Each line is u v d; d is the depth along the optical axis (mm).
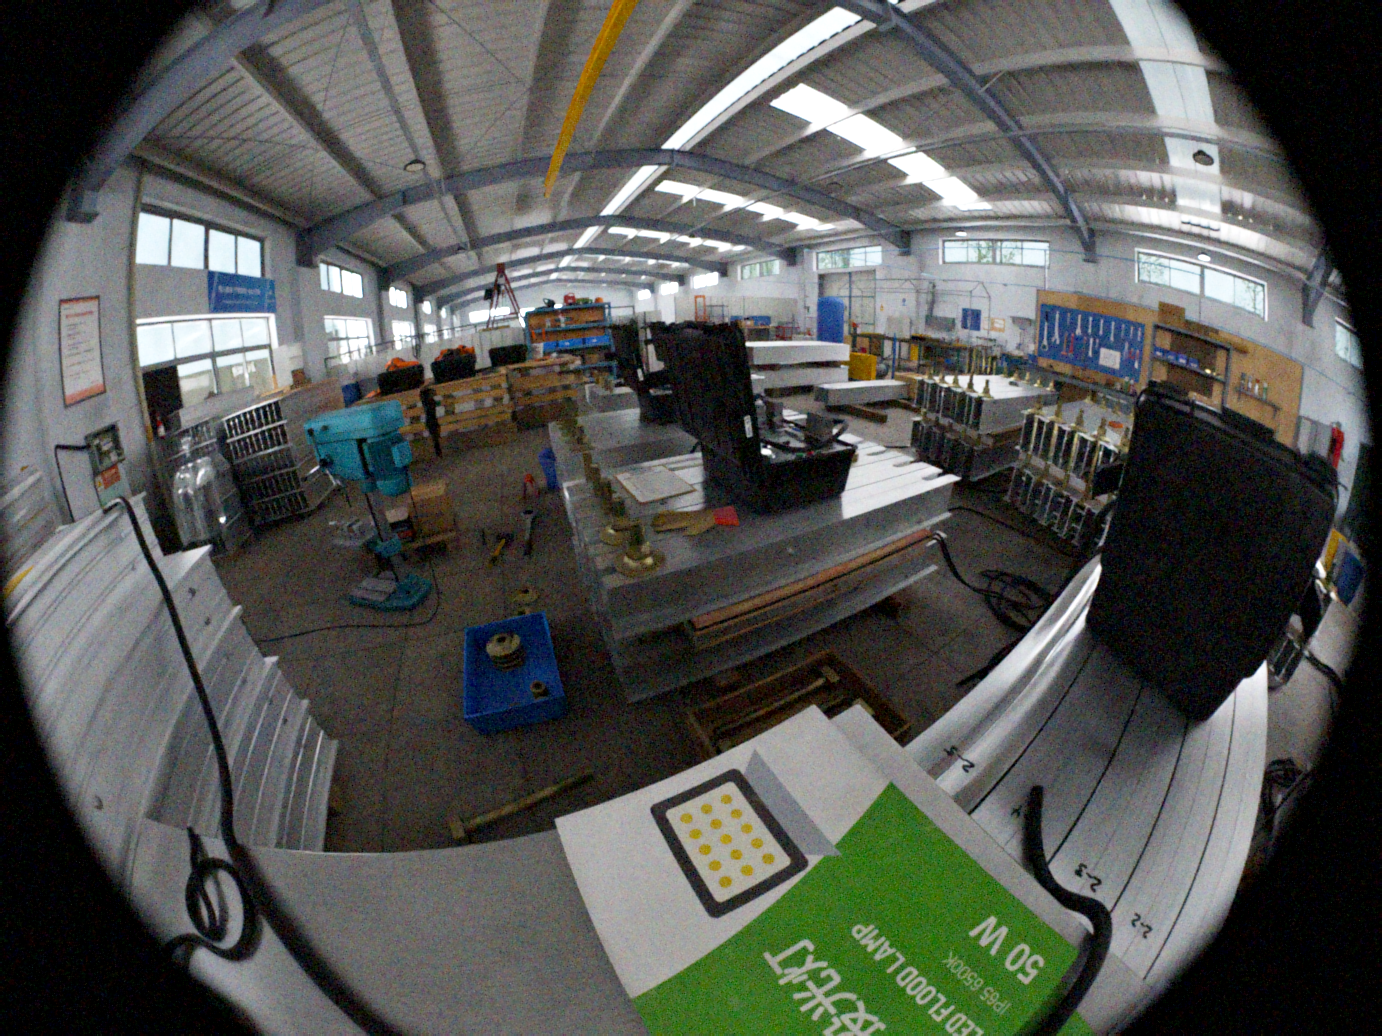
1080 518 1890
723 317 14548
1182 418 321
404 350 6712
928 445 3106
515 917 228
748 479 1305
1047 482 1875
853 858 242
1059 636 651
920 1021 83
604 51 2341
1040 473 1991
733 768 346
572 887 268
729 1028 116
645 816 301
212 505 1785
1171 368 2460
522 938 208
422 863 258
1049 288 6517
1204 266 2601
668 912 215
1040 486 2073
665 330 1353
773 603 1206
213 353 2804
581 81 3072
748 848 267
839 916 195
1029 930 116
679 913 214
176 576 434
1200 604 304
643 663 1166
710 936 194
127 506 324
